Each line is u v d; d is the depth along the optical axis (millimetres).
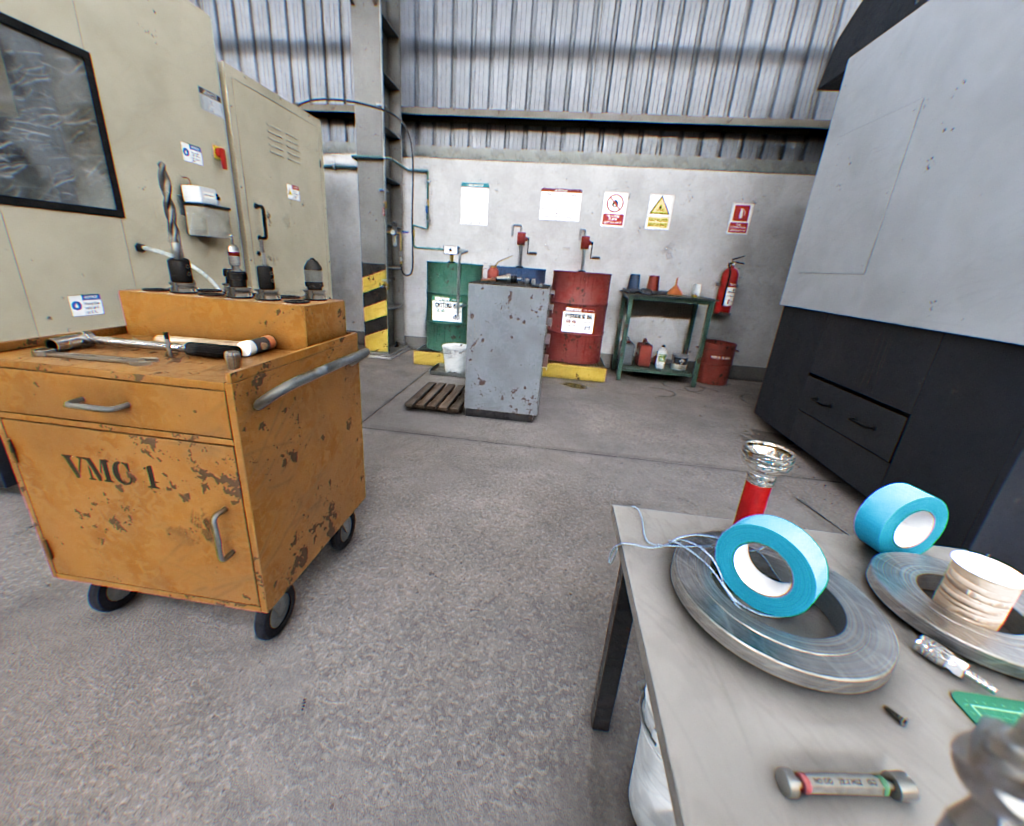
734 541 621
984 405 1512
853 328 2211
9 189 2624
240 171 2560
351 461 1390
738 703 473
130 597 1227
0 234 1497
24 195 2624
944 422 1656
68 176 2599
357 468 1441
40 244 1615
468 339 2717
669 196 4032
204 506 938
